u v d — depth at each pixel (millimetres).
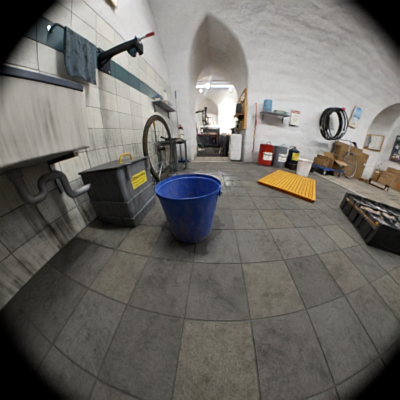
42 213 301
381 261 260
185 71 1562
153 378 121
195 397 98
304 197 877
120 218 571
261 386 107
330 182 1407
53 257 328
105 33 358
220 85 3975
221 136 6563
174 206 388
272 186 1075
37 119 124
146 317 243
